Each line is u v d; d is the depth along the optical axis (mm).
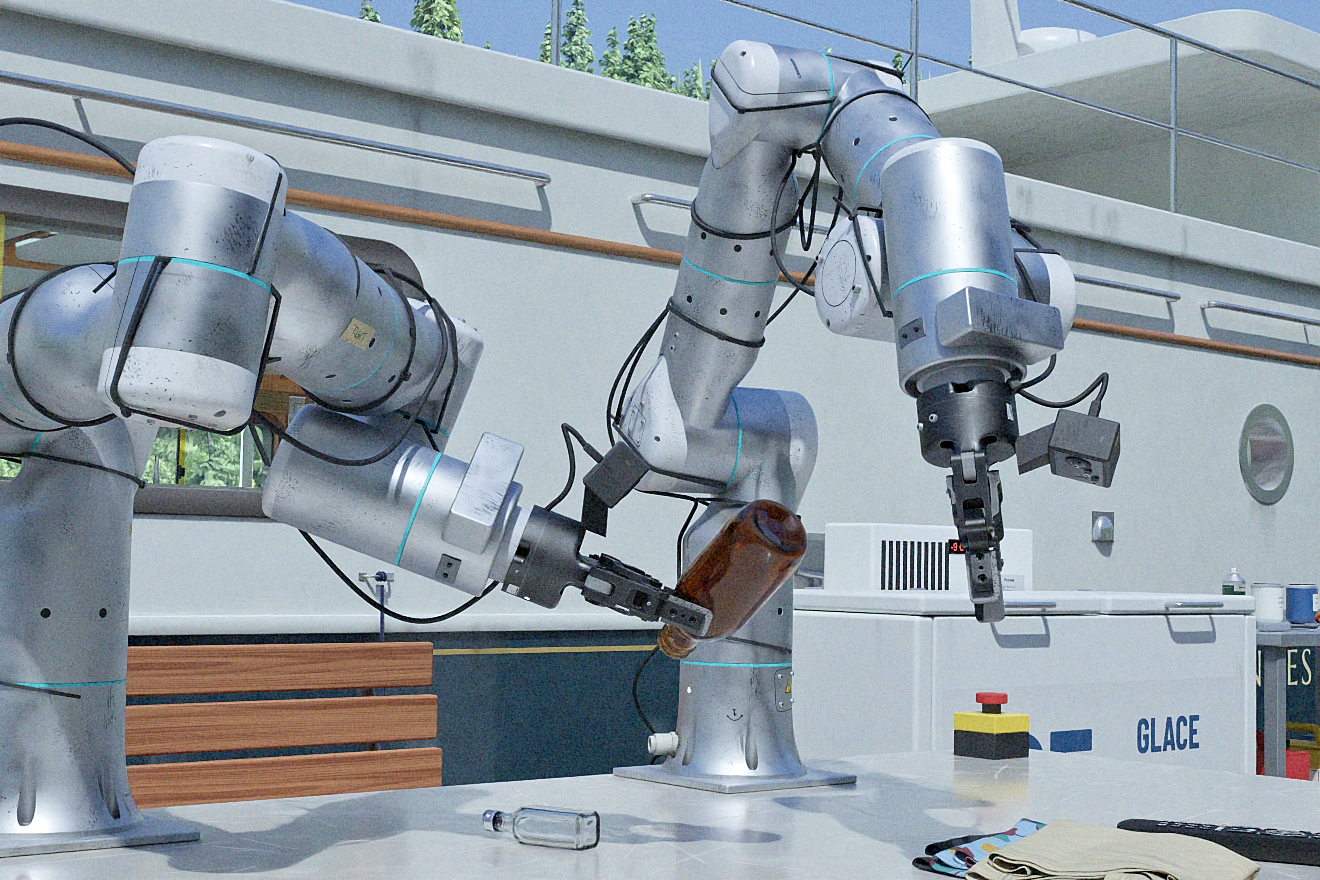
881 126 1721
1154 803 1904
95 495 1522
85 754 1507
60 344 1250
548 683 4410
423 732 3553
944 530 4470
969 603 3853
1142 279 6051
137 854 1457
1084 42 7092
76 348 1243
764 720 1992
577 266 4512
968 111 7748
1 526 1505
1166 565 6083
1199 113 7703
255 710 3322
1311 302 6734
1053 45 9486
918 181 1442
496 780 4302
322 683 3437
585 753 4476
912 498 5280
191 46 3822
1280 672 4743
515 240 4392
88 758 1509
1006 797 1929
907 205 1443
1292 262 6566
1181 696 4348
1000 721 2311
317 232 1305
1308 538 6664
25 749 1488
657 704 4630
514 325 4381
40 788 1485
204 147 1196
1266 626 4787
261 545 3926
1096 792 1988
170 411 1189
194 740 3242
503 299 4363
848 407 5120
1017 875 1397
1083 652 4109
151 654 3218
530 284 4416
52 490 1511
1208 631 4431
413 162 4211
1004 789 1998
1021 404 5617
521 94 4357
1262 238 6443
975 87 7488
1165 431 6106
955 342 1381
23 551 1499
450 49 4229
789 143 1859
